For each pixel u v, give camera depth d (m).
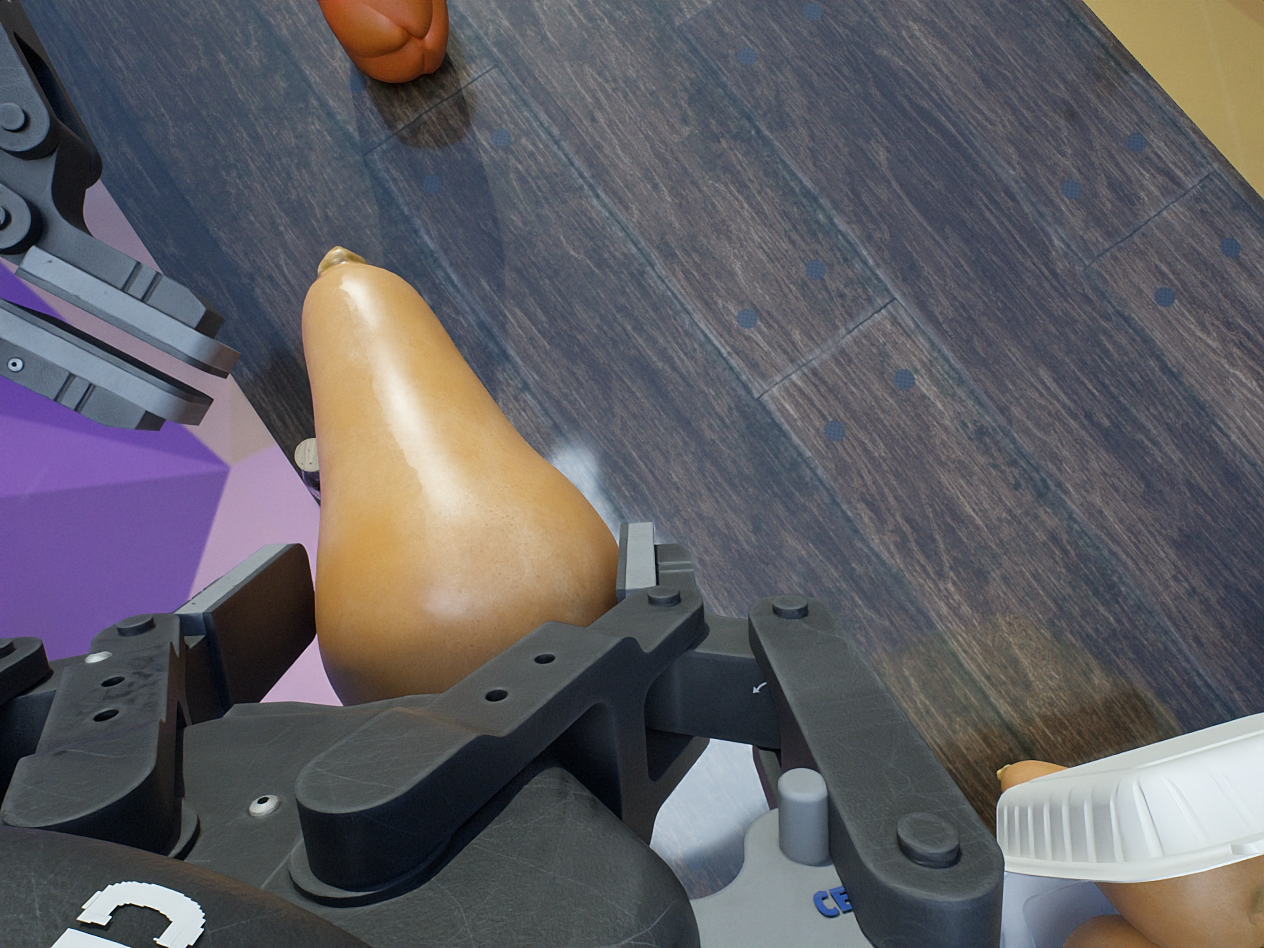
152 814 0.072
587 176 0.476
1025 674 0.431
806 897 0.072
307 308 0.181
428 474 0.151
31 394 0.465
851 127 0.478
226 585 0.142
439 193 0.477
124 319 0.155
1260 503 0.442
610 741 0.099
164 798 0.075
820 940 0.068
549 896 0.066
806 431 0.452
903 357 0.457
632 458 0.452
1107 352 0.455
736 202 0.472
